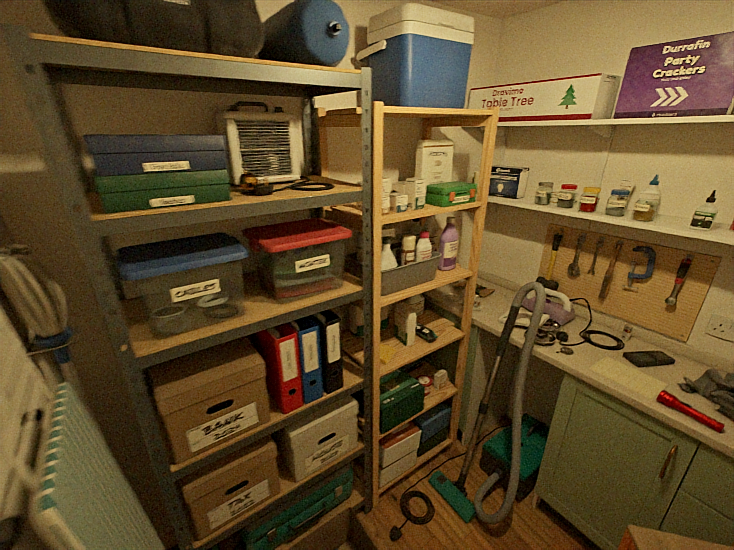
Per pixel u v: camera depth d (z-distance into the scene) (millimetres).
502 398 2253
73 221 746
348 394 1419
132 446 1397
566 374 1464
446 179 1601
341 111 1227
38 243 1043
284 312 1121
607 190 1589
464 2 1555
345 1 1329
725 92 1161
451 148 1559
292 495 1416
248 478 1269
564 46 1601
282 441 1461
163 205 849
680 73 1231
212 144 868
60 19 746
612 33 1453
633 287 1560
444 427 2020
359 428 1722
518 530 1704
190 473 1188
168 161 827
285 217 1461
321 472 1477
